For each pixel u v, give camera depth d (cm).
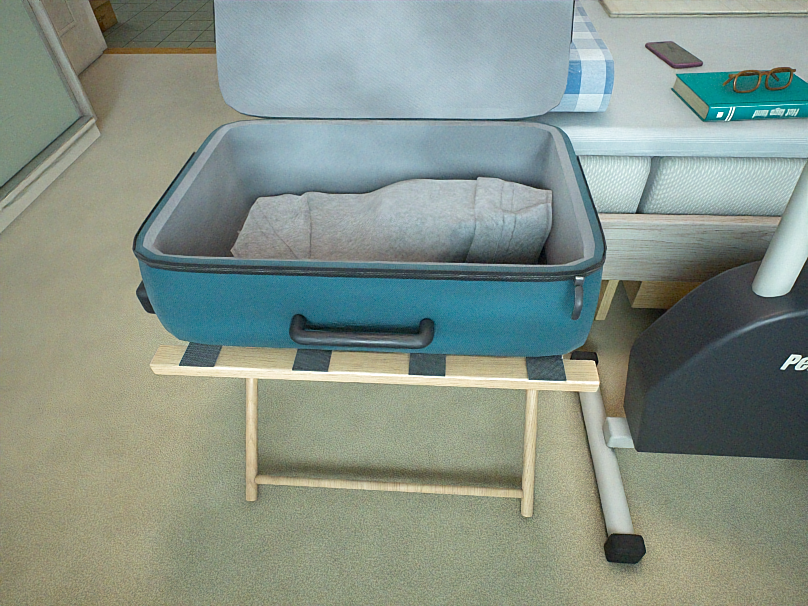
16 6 182.5
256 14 84.3
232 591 94.7
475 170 89.6
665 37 131.6
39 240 172.1
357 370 70.2
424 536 100.8
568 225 69.3
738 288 79.0
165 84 263.5
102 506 106.7
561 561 96.9
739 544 98.3
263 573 96.7
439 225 74.8
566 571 95.7
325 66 84.9
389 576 95.8
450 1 81.9
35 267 162.2
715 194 104.7
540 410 120.5
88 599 94.3
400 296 61.2
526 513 101.1
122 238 171.8
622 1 148.9
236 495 107.6
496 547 99.0
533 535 100.4
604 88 94.0
